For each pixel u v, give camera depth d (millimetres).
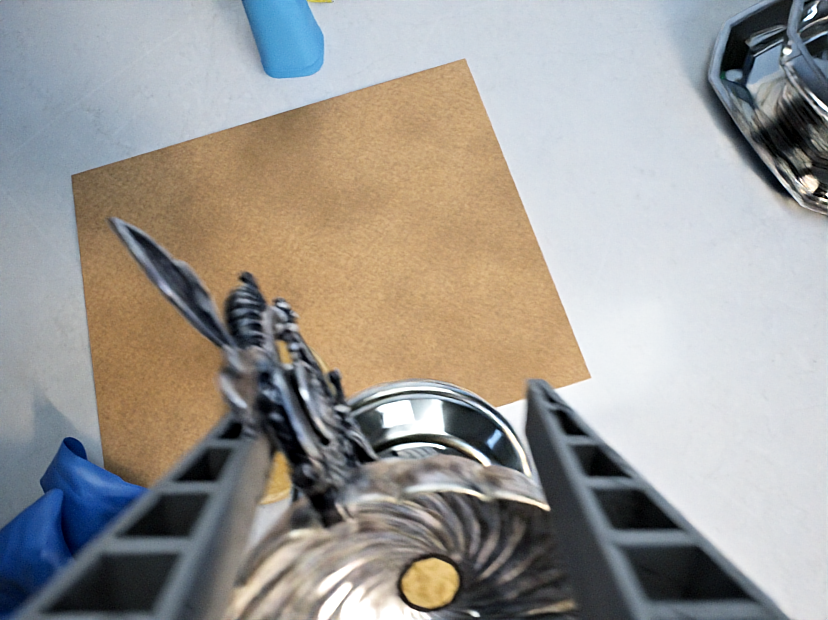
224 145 562
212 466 100
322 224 528
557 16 583
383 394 219
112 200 553
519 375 473
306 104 574
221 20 614
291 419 97
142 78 599
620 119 542
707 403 459
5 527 414
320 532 157
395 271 509
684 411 459
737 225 502
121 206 550
